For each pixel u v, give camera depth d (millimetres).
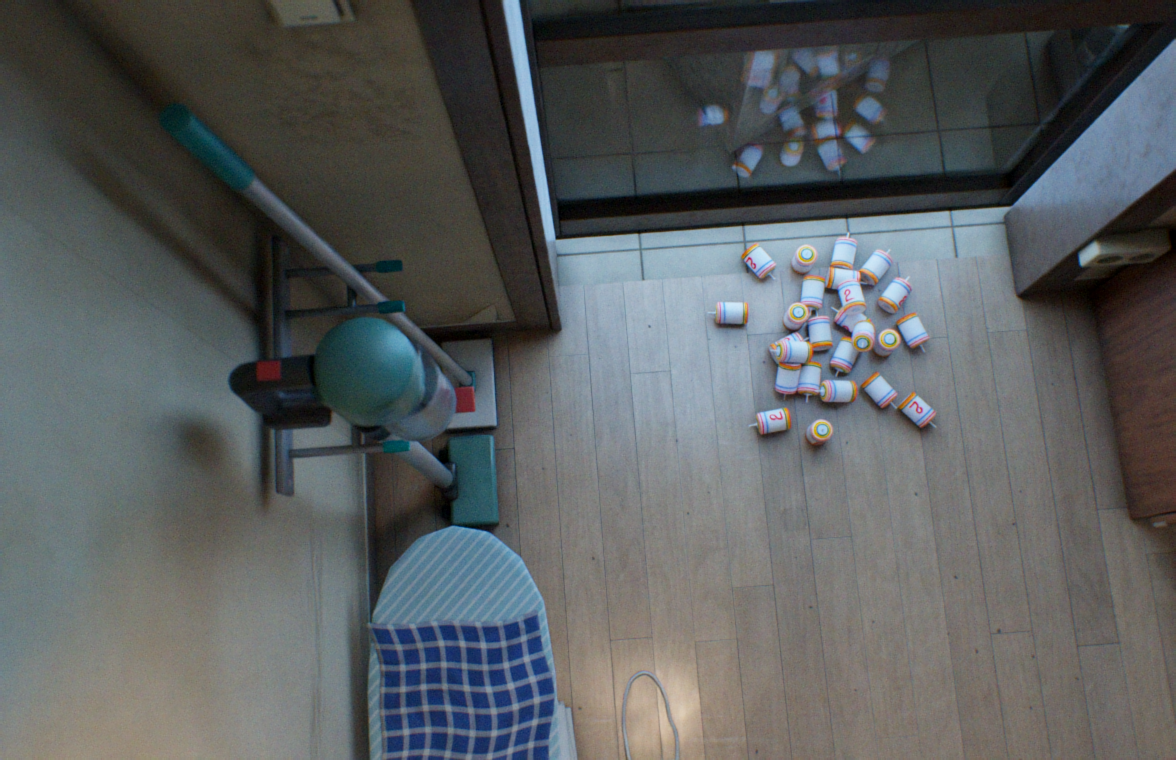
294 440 1576
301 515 1583
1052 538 2044
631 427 2091
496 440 2088
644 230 2171
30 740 813
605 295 2144
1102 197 1752
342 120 1221
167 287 1144
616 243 2166
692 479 2071
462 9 1006
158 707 1043
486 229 1591
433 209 1500
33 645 827
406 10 1014
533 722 1781
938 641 2008
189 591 1141
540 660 1801
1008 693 1989
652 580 2033
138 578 1020
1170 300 1848
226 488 1277
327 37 1050
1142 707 1982
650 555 2042
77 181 958
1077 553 2038
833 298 2140
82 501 922
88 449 940
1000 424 2088
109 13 983
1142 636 2007
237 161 1052
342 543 1815
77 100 970
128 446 1020
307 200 1436
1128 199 1669
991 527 2049
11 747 787
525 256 1698
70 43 964
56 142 925
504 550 1839
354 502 1925
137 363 1055
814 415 2094
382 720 1783
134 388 1043
